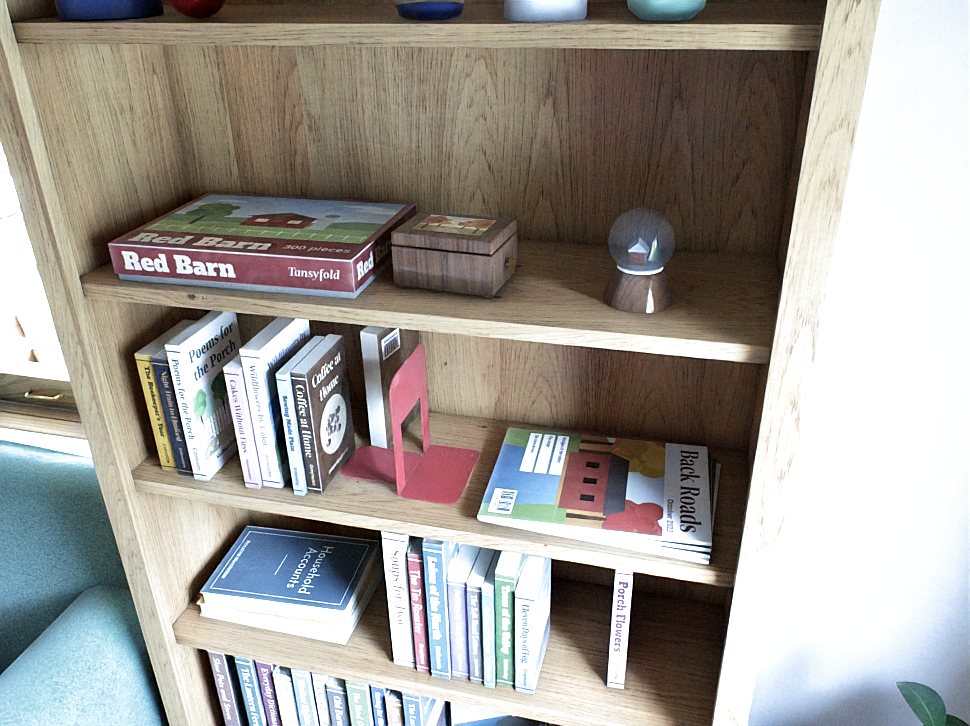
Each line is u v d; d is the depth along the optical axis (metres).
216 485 1.065
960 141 0.936
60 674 1.180
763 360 0.774
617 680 1.101
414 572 1.057
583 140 0.983
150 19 0.830
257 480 1.051
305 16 0.823
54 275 0.930
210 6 0.802
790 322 0.729
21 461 1.345
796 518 1.216
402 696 1.169
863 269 1.028
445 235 0.872
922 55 0.908
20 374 1.557
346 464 1.100
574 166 1.000
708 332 0.798
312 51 1.022
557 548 0.945
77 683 1.182
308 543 1.309
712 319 0.825
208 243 0.928
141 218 1.067
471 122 1.009
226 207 1.056
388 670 1.142
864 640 1.283
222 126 1.101
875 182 0.979
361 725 1.224
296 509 1.028
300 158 1.092
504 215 1.053
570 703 1.087
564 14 0.709
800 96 0.900
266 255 0.892
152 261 0.933
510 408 1.184
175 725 1.279
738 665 0.924
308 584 1.225
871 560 1.215
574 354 1.117
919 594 1.219
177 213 1.036
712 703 1.082
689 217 0.991
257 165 1.114
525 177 1.023
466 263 0.871
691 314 0.837
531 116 0.987
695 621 1.212
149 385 1.036
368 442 1.150
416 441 1.150
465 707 1.293
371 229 0.962
